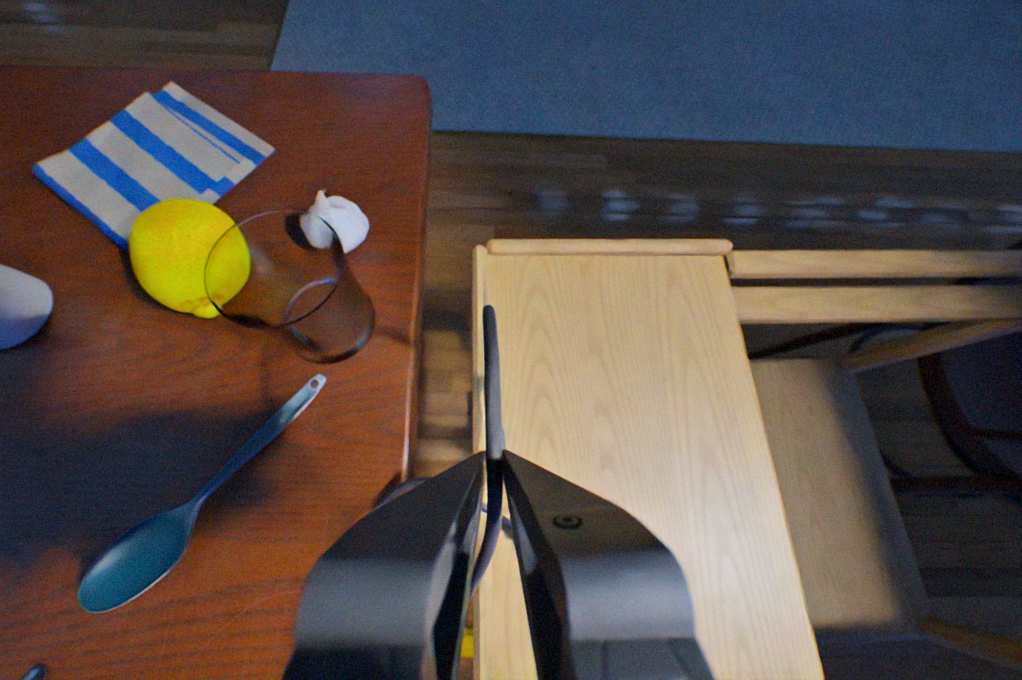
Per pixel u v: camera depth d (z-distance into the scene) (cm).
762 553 27.5
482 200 128.8
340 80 43.4
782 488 49.3
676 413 30.5
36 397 31.1
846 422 52.4
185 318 33.7
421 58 148.8
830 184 136.6
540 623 9.1
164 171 38.1
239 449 30.5
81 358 32.3
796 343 97.9
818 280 123.9
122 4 152.1
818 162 139.7
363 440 31.0
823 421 52.3
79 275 34.7
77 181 36.7
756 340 116.3
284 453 30.5
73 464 29.7
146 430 30.6
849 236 129.8
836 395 53.6
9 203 36.7
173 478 29.6
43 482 29.2
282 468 30.1
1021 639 93.7
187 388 31.8
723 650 25.6
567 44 154.4
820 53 158.4
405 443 31.1
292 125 41.1
